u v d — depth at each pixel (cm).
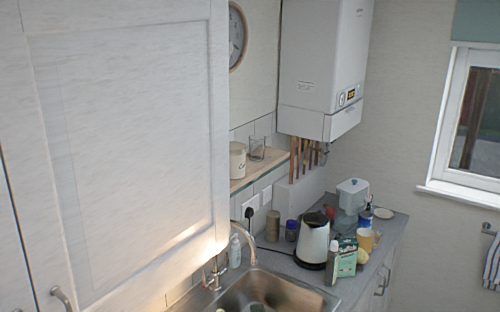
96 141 79.4
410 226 232.6
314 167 234.1
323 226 180.0
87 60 73.9
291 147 206.3
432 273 234.0
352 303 166.0
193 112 101.1
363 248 195.8
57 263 78.2
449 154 222.2
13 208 69.4
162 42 87.7
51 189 73.6
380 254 196.6
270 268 185.5
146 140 90.2
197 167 107.4
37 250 74.1
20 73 64.6
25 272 73.1
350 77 192.1
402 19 201.3
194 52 96.5
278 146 210.2
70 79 72.0
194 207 110.2
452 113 213.8
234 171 159.2
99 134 79.6
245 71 172.1
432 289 237.1
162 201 99.1
